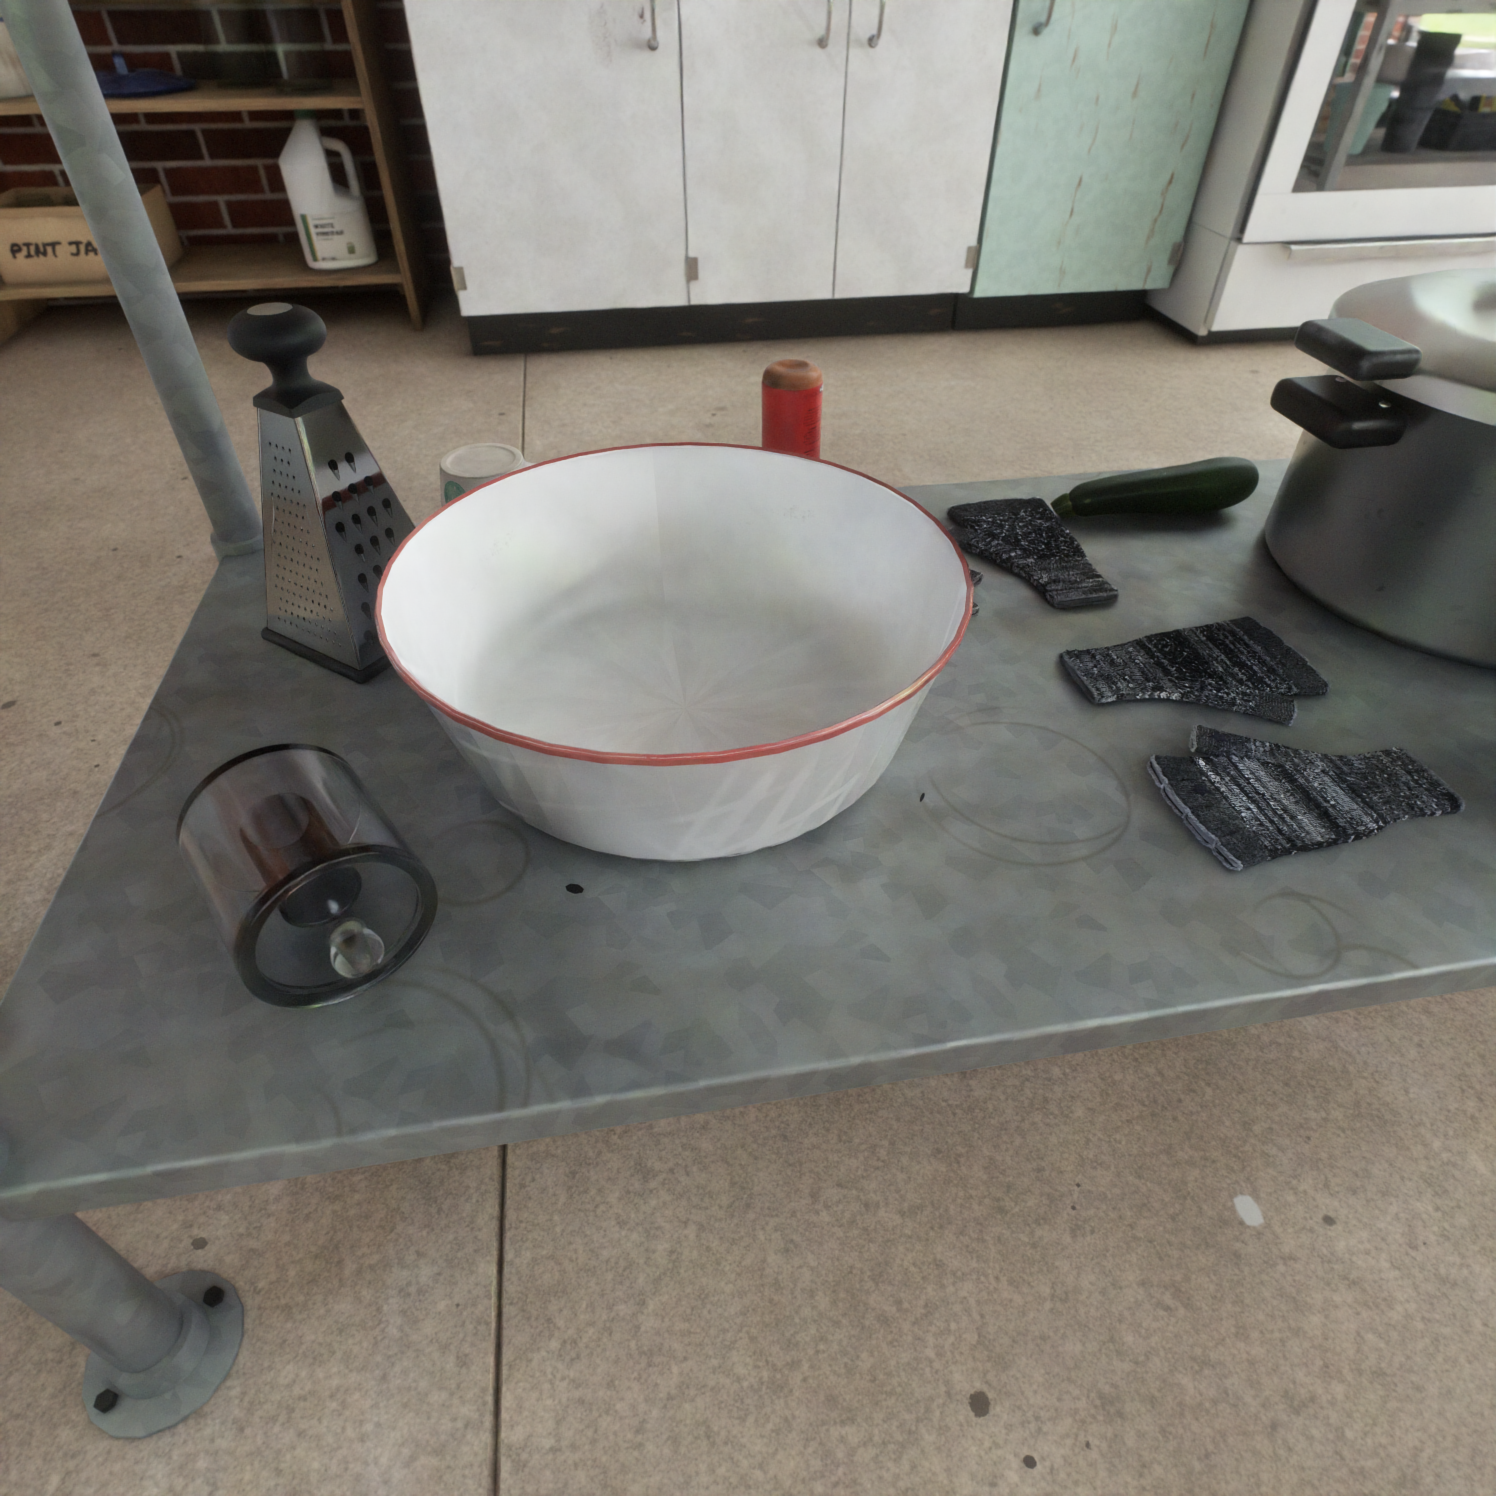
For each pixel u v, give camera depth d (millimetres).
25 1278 470
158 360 748
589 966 520
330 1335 607
